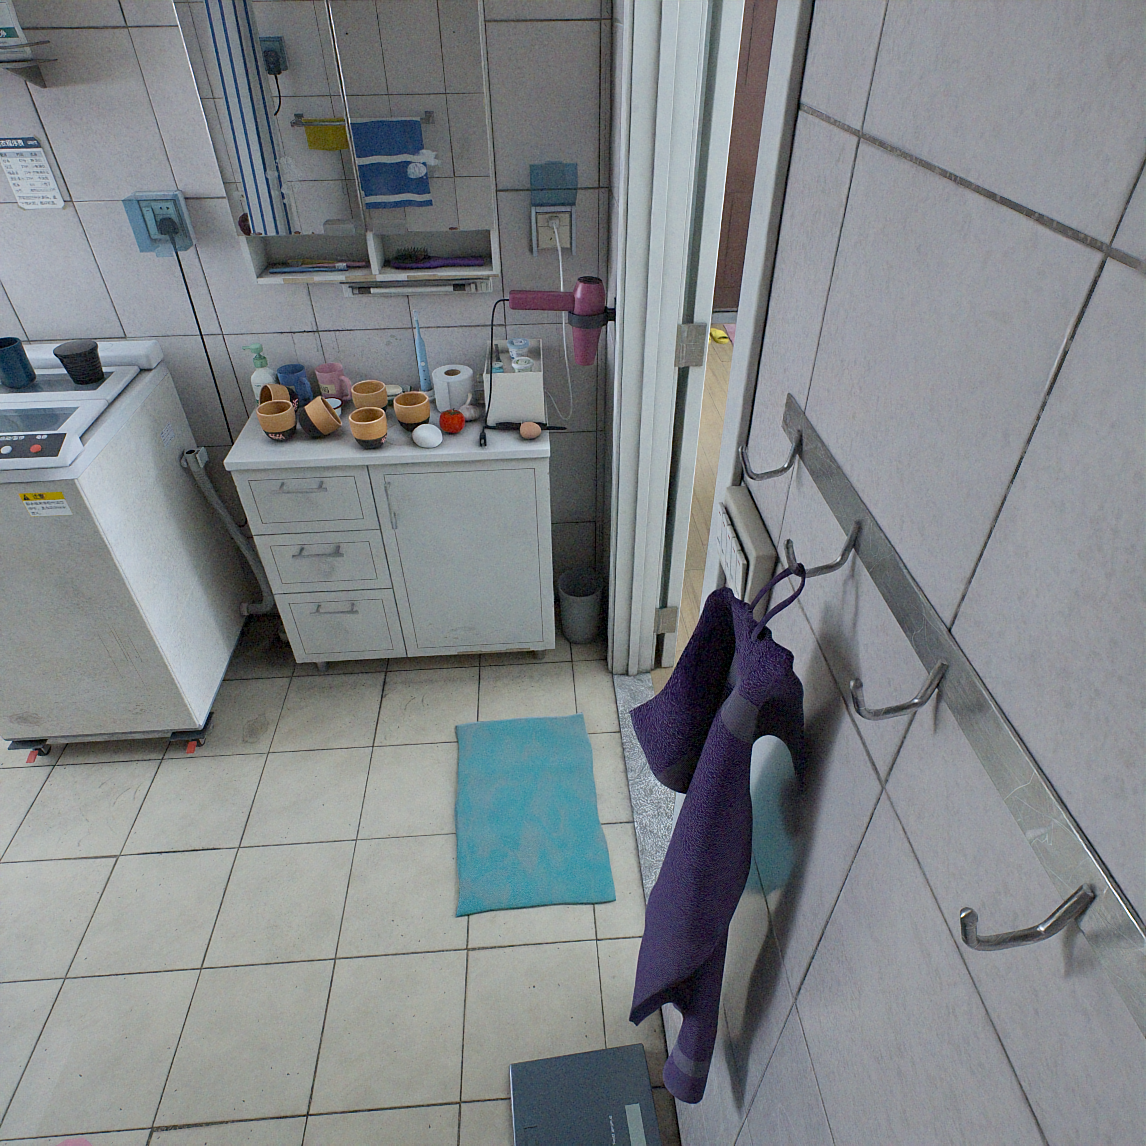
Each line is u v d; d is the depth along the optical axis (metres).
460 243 1.896
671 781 0.657
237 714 2.274
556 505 2.418
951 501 0.391
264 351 2.040
